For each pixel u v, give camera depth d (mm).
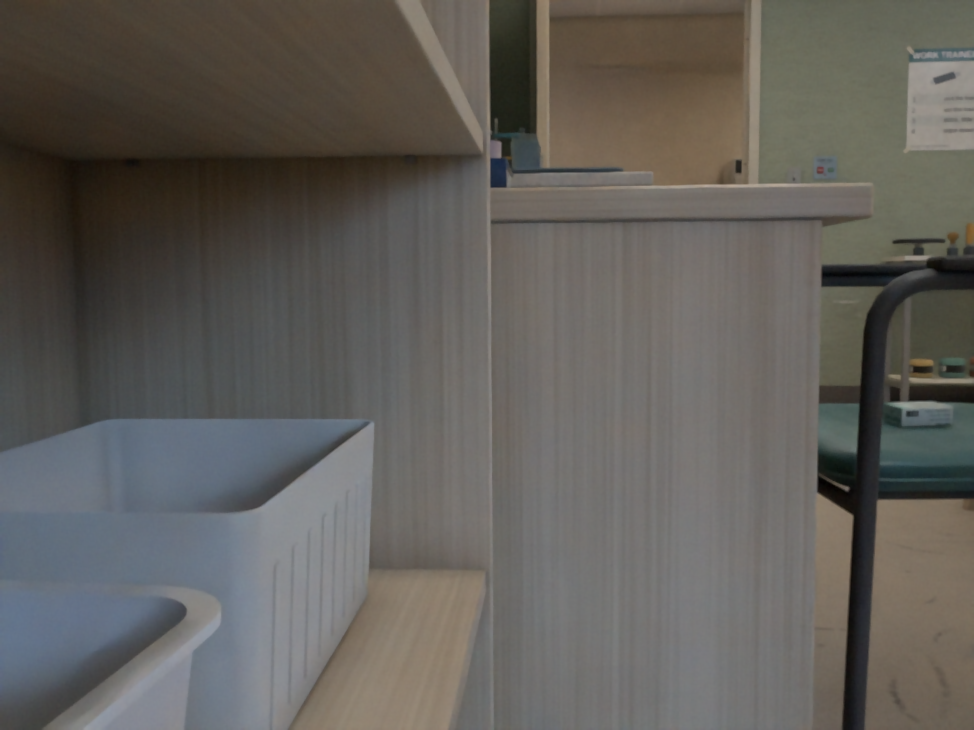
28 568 417
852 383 4926
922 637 1732
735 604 917
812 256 886
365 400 753
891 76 4792
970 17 4746
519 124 4928
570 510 920
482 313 741
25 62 420
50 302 723
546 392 912
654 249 895
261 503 690
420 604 675
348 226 743
